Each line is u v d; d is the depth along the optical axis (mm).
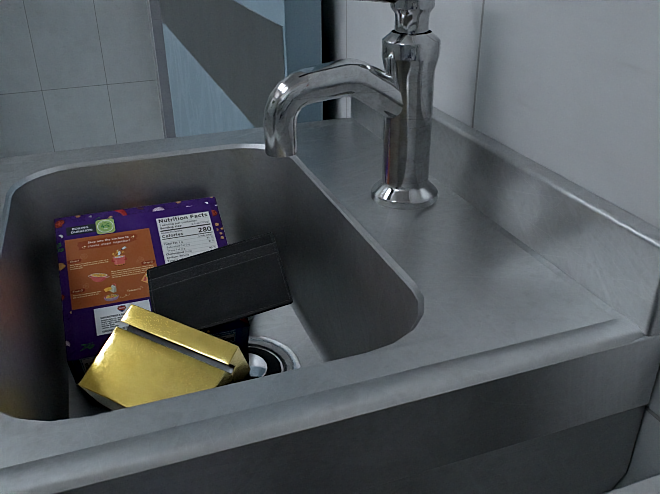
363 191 485
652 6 304
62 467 247
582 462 353
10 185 504
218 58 1031
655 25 304
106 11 2557
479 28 441
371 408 278
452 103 492
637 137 326
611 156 345
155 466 251
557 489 356
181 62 1465
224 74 1006
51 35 2527
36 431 266
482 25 437
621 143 337
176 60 1544
